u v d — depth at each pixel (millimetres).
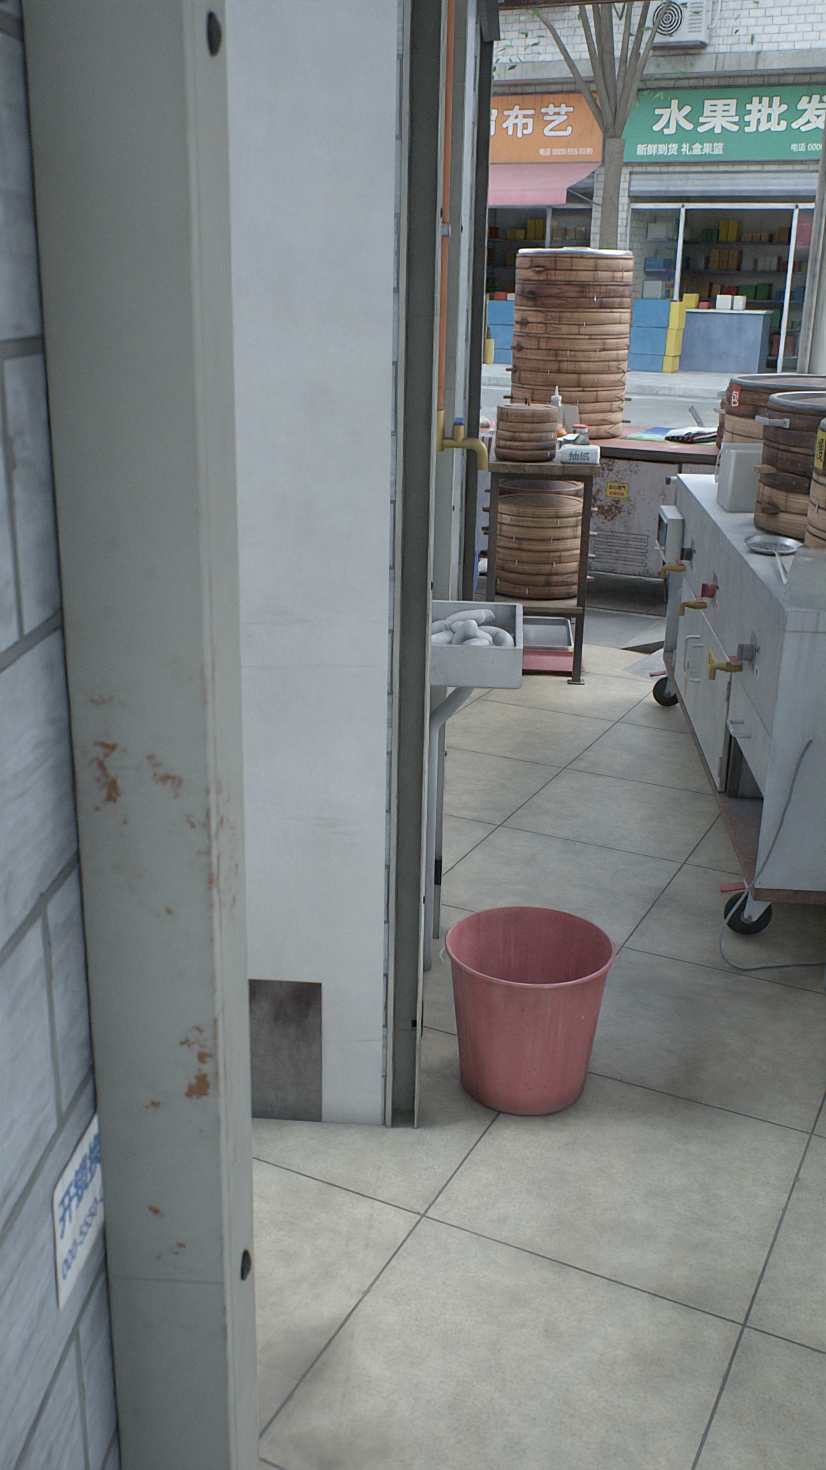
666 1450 1681
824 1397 1766
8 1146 466
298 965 2217
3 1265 466
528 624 5605
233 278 1868
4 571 439
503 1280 1958
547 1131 2300
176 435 471
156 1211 582
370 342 1883
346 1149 2242
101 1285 590
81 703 507
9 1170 468
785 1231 2072
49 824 494
